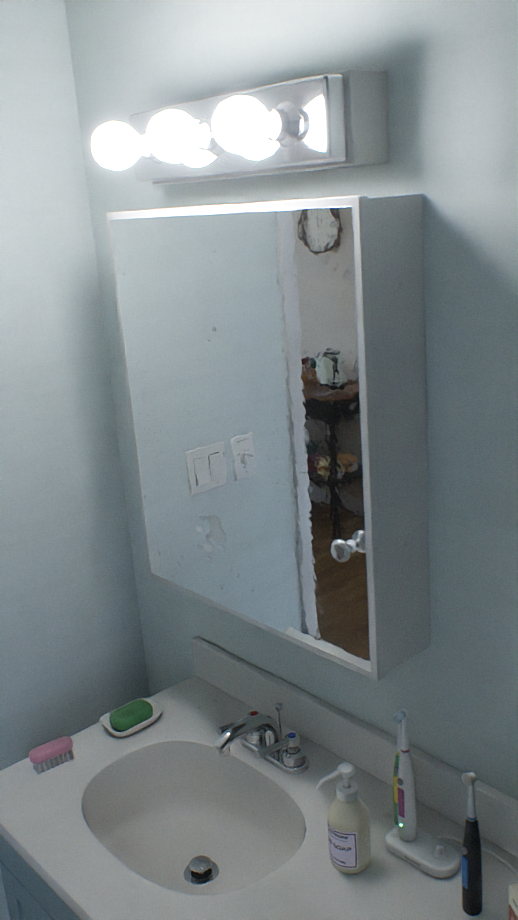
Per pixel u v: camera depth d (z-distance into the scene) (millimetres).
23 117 1722
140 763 1720
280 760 1619
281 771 1610
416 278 1238
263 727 1610
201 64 1487
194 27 1478
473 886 1247
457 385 1254
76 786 1613
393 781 1437
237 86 1436
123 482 2024
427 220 1223
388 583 1315
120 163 1381
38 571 1917
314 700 1662
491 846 1391
